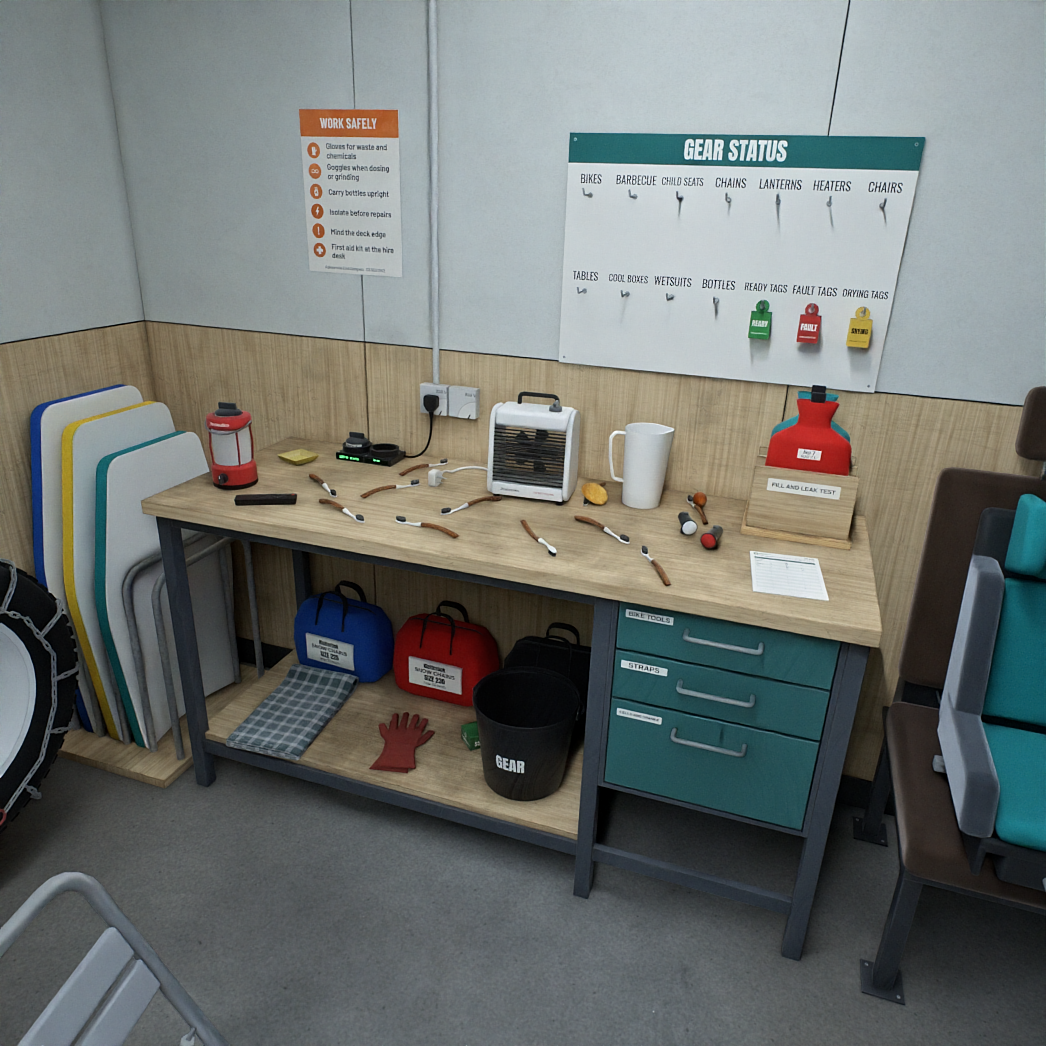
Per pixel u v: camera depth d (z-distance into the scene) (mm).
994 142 1698
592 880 2064
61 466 2215
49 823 2181
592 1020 1711
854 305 1882
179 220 2401
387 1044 1648
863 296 1869
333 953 1840
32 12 2064
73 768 2389
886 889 2071
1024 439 1778
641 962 1846
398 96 2064
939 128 1720
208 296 2462
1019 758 1619
